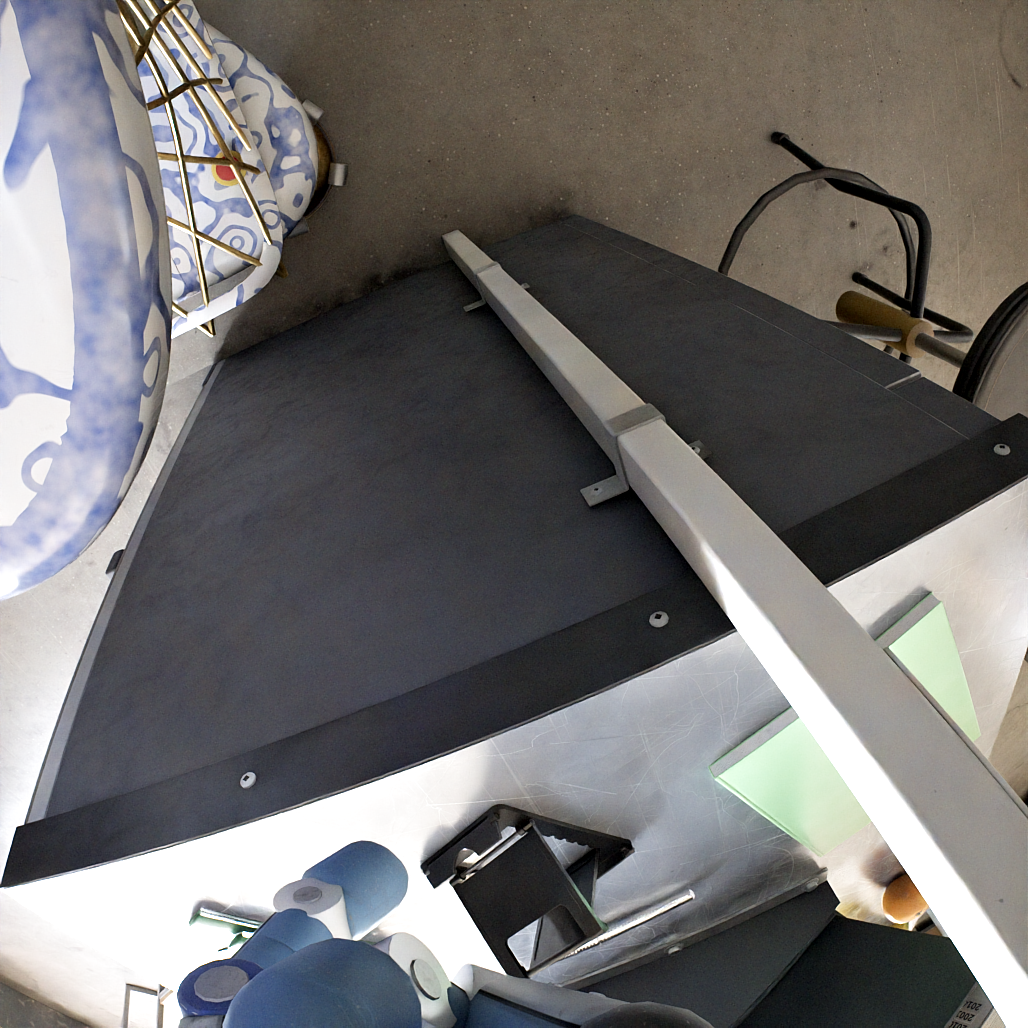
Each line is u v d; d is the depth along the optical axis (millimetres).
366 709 352
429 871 355
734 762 368
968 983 313
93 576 1284
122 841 317
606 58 1032
